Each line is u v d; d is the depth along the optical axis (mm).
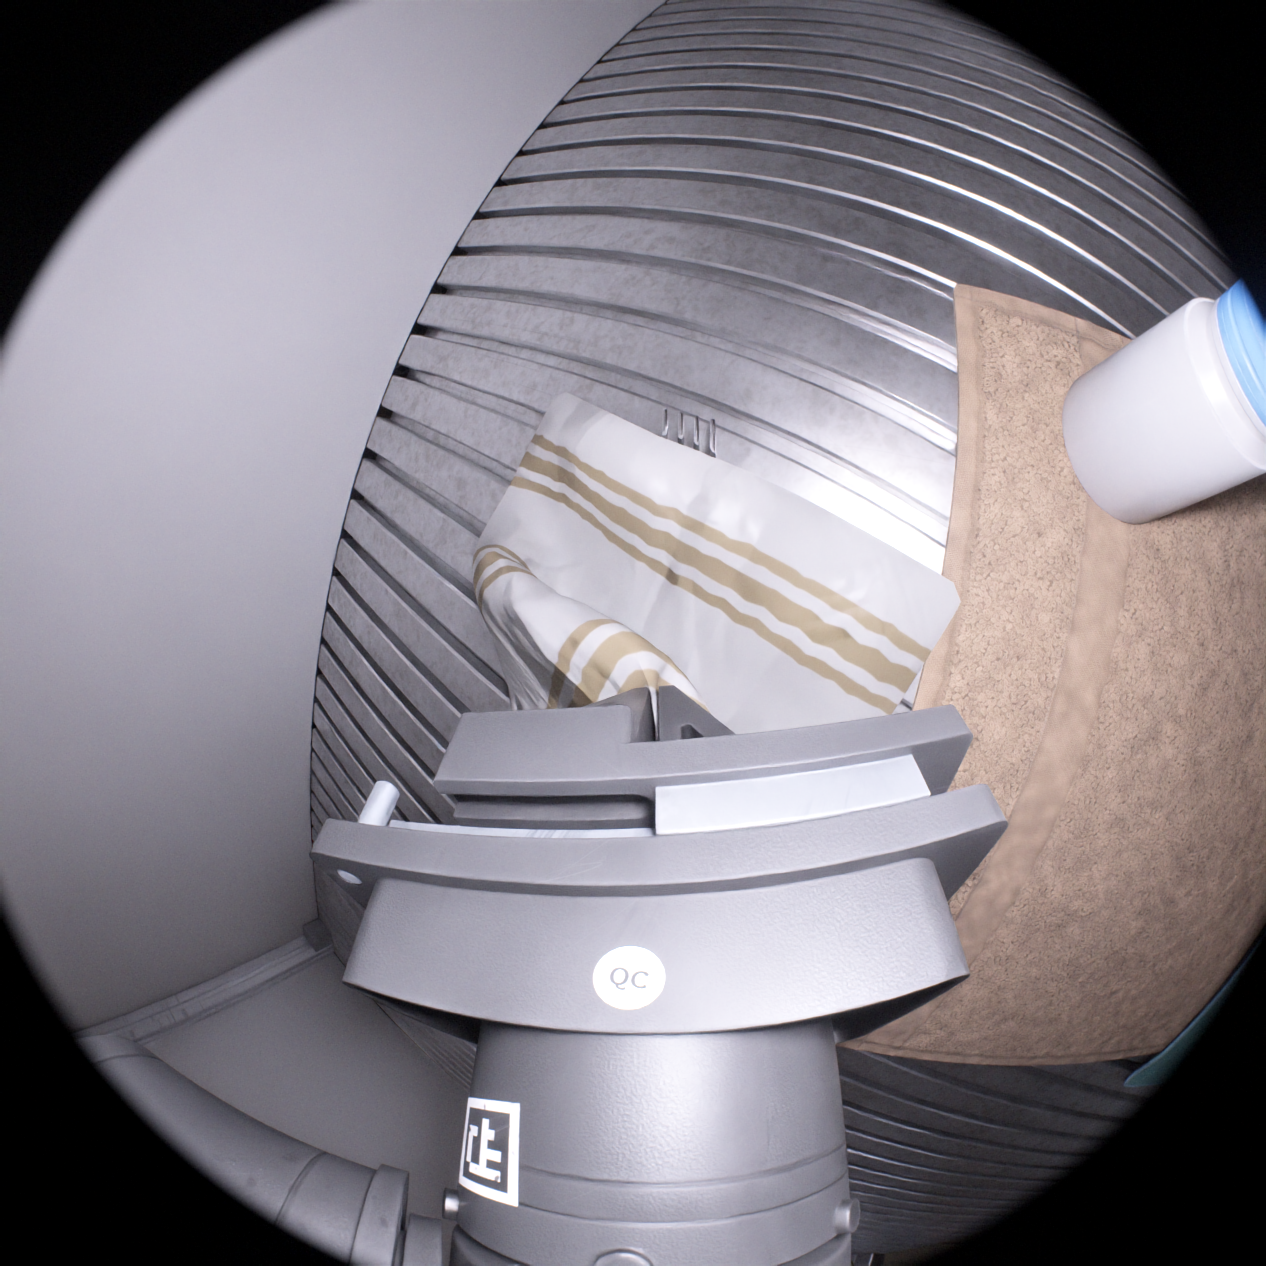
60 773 125
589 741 71
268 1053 289
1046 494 116
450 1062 400
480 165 195
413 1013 52
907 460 144
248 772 316
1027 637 126
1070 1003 103
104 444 113
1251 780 58
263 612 276
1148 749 98
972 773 138
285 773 361
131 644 177
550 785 65
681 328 188
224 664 259
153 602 185
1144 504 80
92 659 148
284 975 414
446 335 257
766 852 50
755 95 130
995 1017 125
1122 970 89
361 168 140
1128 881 97
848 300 142
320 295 186
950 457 136
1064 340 99
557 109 186
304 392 220
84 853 144
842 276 141
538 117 188
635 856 53
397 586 290
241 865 336
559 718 76
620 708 76
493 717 78
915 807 51
